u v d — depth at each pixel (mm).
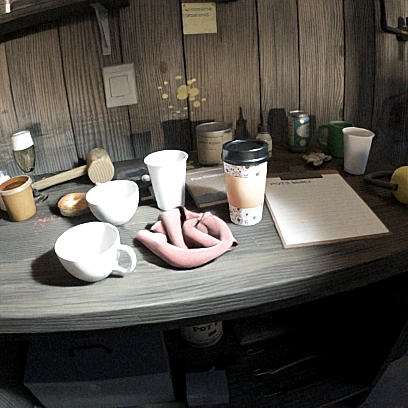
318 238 575
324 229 598
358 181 781
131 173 875
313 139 1086
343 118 1104
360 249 542
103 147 1003
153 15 839
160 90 953
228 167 588
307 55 973
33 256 581
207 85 972
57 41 815
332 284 521
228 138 896
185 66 934
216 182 793
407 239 550
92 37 835
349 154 799
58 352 922
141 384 881
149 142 1023
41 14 616
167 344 1193
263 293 496
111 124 974
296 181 788
